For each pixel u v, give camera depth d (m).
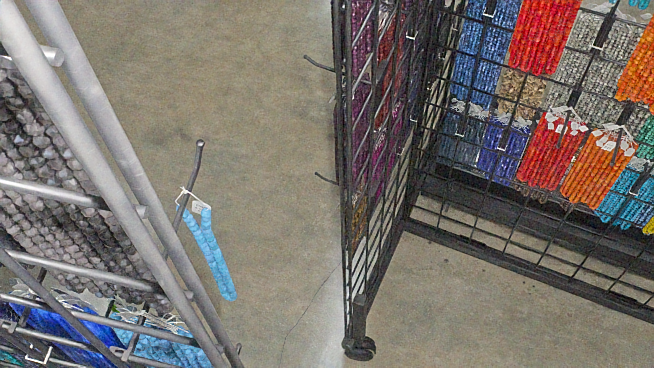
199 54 2.027
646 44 0.872
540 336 1.601
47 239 0.343
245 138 1.885
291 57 2.009
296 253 1.721
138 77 1.995
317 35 2.044
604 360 1.570
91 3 2.136
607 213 1.279
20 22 0.141
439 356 1.588
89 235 0.326
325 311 1.648
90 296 1.688
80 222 0.316
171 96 1.959
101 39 2.067
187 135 1.896
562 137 1.014
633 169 1.189
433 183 1.499
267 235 1.747
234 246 1.736
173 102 1.949
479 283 1.667
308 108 1.923
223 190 1.812
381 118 1.131
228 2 2.117
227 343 0.366
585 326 1.608
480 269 1.683
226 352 0.377
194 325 0.304
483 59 1.076
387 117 1.032
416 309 1.642
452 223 1.743
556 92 1.095
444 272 1.683
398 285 1.672
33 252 0.360
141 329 0.361
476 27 1.061
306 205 1.782
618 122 1.057
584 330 1.604
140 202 0.228
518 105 1.179
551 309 1.630
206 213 0.513
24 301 0.371
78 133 0.174
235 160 1.853
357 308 1.322
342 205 0.975
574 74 1.051
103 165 0.189
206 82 1.978
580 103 1.102
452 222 1.745
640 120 1.081
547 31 0.924
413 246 1.718
